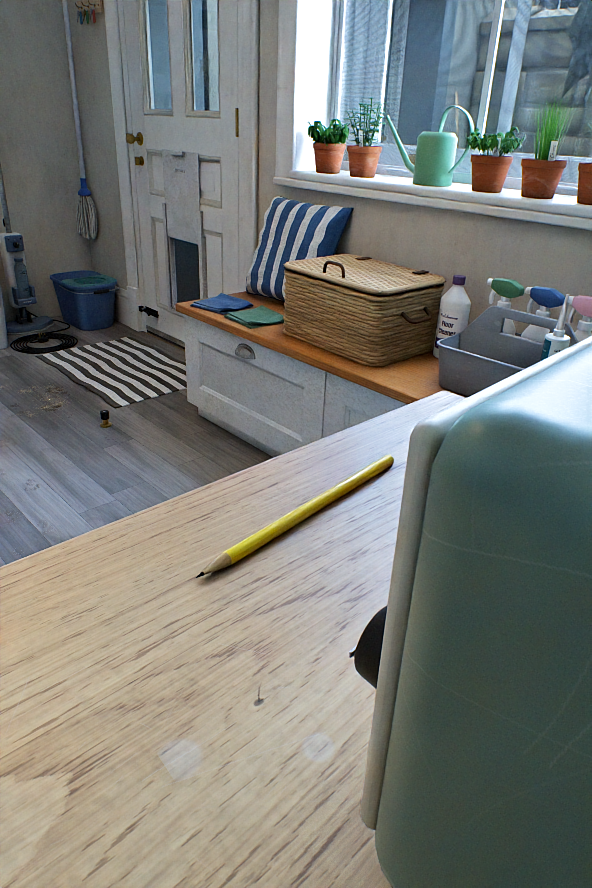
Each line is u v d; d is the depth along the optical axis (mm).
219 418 2334
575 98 1706
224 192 2629
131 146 3038
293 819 195
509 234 1770
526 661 109
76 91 3267
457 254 1909
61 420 2439
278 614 275
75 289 3304
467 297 1758
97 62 3046
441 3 1902
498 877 131
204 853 185
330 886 178
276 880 179
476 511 106
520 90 1806
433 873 146
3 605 274
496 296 1854
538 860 121
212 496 358
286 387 2007
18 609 272
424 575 122
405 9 1993
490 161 1750
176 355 3142
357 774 209
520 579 104
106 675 242
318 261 1980
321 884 179
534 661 107
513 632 109
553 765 111
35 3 3036
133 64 2839
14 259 3209
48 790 200
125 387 2742
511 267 1794
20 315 3384
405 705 138
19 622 265
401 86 2080
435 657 124
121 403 2592
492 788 124
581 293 1671
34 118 3211
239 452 2261
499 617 110
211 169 2662
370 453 412
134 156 3046
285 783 205
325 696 237
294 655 255
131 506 1926
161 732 221
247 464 2185
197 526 332
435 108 2014
